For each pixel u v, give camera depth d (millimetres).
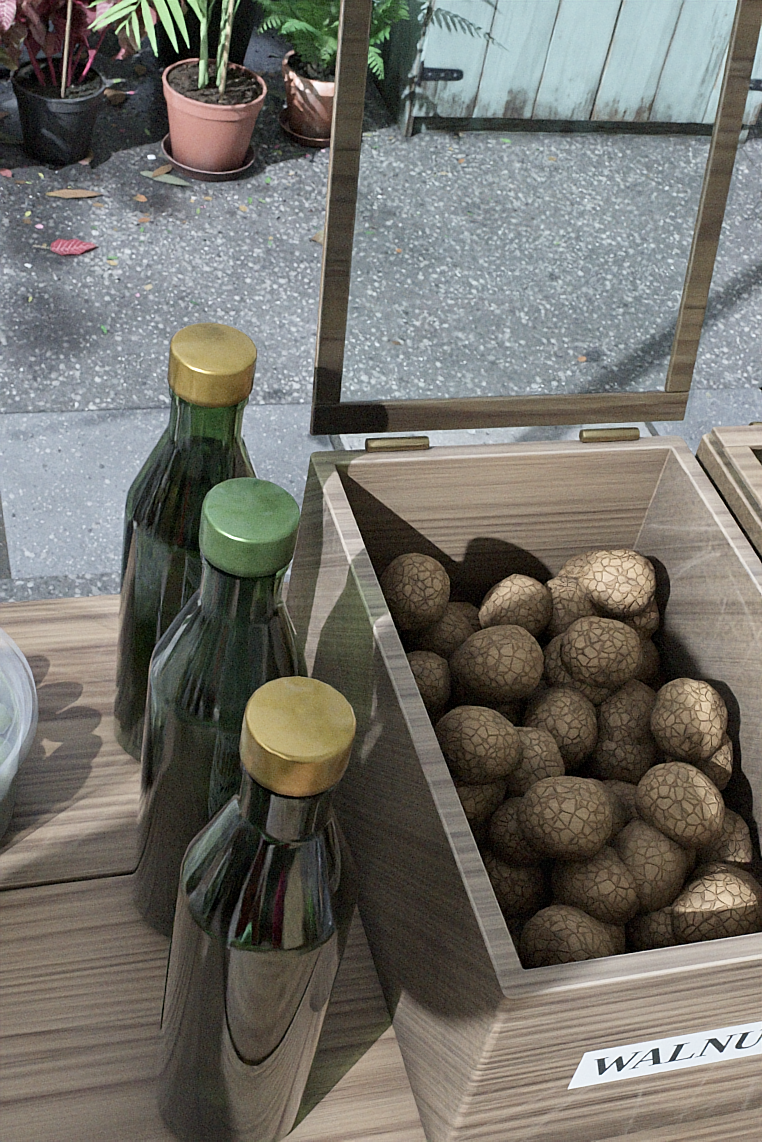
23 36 2483
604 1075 509
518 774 582
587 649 615
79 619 697
